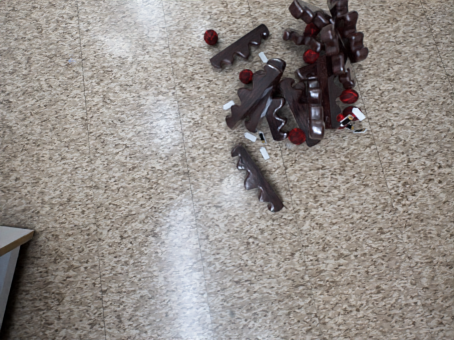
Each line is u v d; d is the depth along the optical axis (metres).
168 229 0.331
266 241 0.327
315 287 0.317
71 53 0.376
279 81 0.319
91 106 0.361
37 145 0.352
